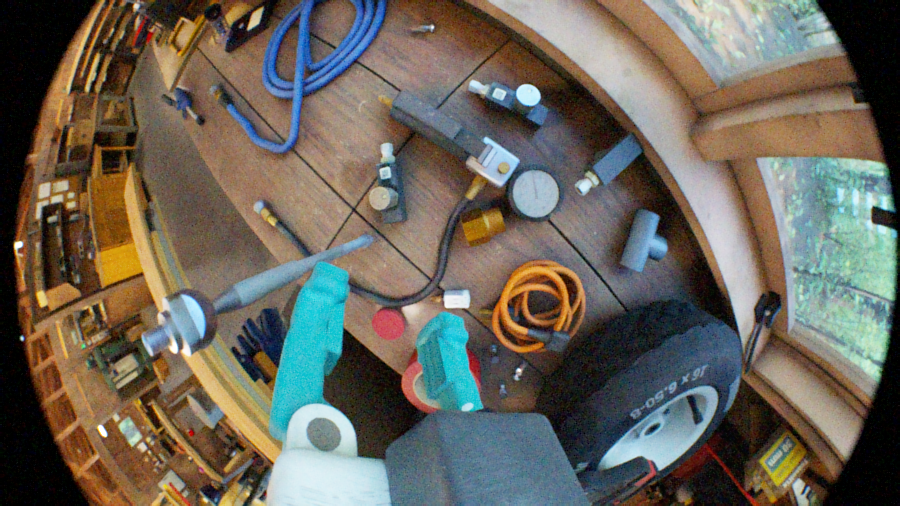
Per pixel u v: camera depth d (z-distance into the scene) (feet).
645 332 0.830
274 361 2.027
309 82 0.935
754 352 0.833
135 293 3.892
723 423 2.323
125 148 3.571
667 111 0.658
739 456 1.216
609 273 1.064
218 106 1.013
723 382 0.637
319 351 0.226
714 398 0.680
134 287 3.789
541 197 0.934
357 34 0.855
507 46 0.872
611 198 0.988
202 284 4.905
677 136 0.676
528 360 1.199
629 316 0.959
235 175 1.112
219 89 0.943
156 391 8.038
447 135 0.806
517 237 1.067
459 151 0.911
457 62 0.911
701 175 0.694
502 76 0.912
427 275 1.167
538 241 1.063
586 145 0.948
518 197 0.942
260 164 1.085
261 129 1.039
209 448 6.521
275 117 1.020
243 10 0.815
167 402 3.699
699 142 0.633
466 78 0.933
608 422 0.709
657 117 0.672
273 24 0.868
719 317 1.048
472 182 0.965
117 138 3.106
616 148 0.765
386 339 1.199
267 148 1.018
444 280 1.138
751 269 0.737
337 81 0.962
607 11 0.578
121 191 3.141
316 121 1.016
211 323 0.288
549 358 1.187
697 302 1.046
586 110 0.910
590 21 0.607
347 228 1.123
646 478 0.642
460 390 0.309
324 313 0.270
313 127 1.024
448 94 0.953
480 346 1.200
